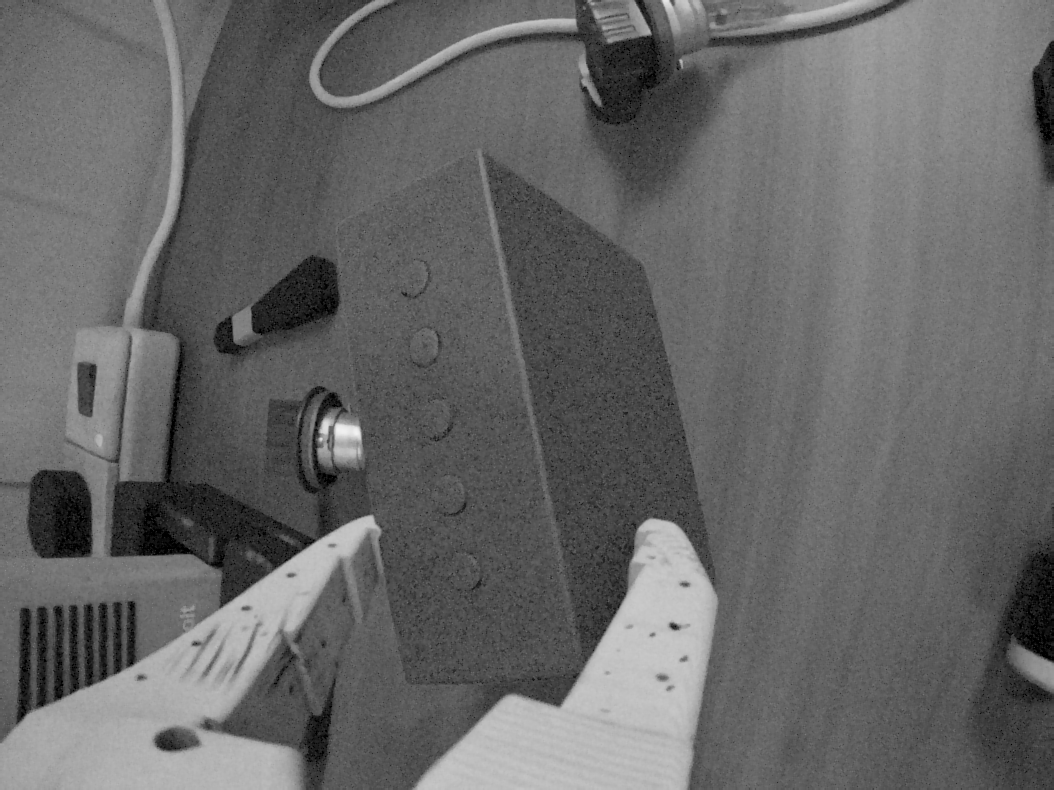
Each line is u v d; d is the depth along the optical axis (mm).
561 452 101
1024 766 111
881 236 142
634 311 153
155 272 301
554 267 119
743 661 148
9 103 236
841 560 140
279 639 80
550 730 51
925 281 136
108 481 245
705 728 150
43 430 280
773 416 152
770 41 159
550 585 93
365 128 231
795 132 154
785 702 141
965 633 122
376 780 201
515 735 50
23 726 52
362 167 229
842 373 145
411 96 222
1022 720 112
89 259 291
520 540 96
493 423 100
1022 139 124
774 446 151
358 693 207
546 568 94
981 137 129
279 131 259
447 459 104
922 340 135
